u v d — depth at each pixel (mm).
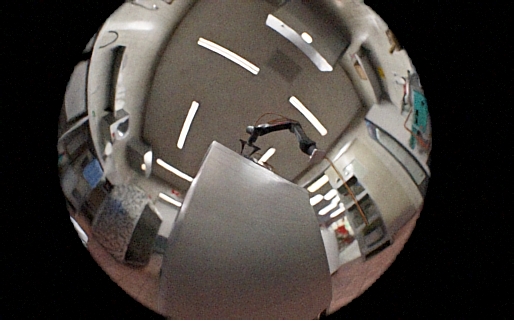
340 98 1779
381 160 1053
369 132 1326
